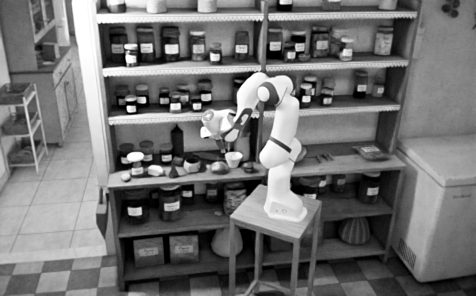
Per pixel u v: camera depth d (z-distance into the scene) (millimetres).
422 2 2842
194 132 2956
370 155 2915
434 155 2911
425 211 2841
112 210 2657
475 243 2899
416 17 2621
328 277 3065
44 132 4741
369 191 3017
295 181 3254
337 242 3223
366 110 2819
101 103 2771
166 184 2628
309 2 2723
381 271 3129
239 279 3034
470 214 2782
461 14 2920
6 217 3653
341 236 3223
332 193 3187
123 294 2896
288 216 2273
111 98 2768
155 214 2916
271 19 2727
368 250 3148
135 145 2925
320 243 3186
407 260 3091
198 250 2964
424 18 2889
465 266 2975
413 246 3005
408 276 3085
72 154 4713
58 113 4683
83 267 3124
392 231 3278
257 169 2783
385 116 3039
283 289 2772
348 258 3250
